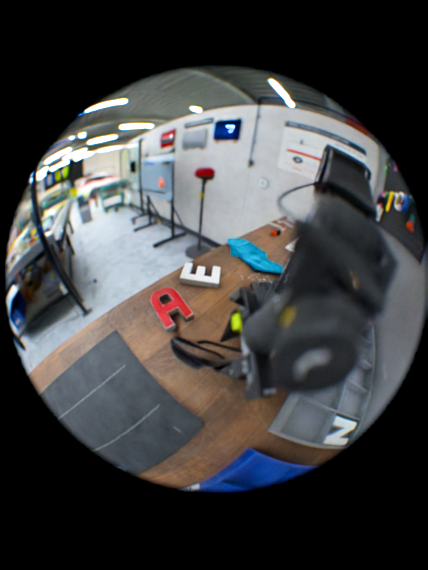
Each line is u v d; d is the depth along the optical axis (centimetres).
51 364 12.7
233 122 98.3
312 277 8.8
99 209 369.2
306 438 11.2
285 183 114.4
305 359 6.0
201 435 13.6
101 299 126.6
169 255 196.9
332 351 5.1
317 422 13.4
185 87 115.6
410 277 15.5
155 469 6.0
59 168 352.7
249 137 105.0
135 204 350.7
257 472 6.8
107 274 154.7
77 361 16.6
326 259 8.0
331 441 7.5
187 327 28.6
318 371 5.7
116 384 16.7
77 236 223.6
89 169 600.1
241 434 14.0
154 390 18.0
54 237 62.0
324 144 65.0
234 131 105.5
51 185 377.0
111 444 7.1
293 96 92.1
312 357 5.7
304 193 107.4
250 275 43.2
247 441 12.9
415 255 12.0
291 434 12.7
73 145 212.4
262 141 100.6
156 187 182.3
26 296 58.2
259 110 75.6
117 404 14.1
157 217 297.9
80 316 104.9
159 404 16.3
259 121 85.9
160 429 13.0
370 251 7.1
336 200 8.0
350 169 9.4
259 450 11.2
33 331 61.7
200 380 21.1
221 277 41.0
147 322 27.9
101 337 22.7
